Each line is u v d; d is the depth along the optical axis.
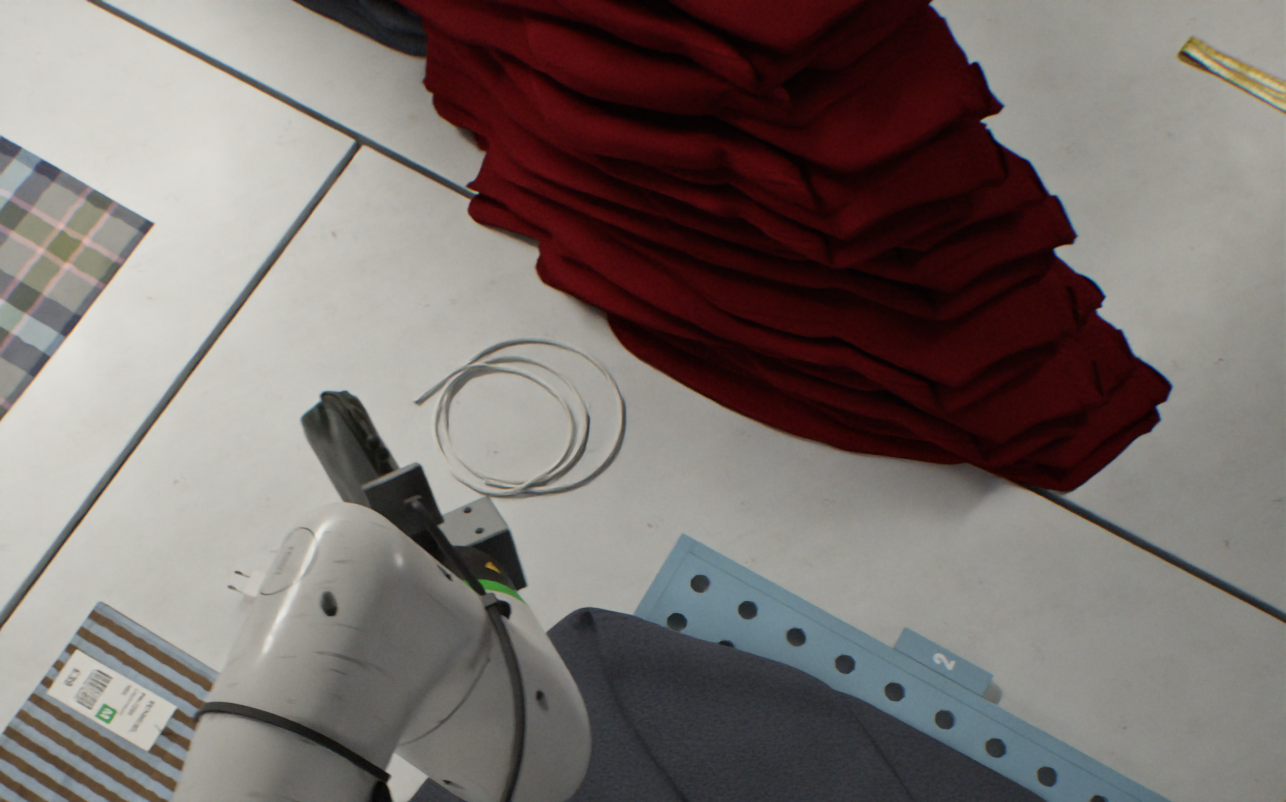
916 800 1.238
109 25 1.524
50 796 1.265
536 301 1.417
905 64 1.148
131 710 1.287
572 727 0.746
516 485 1.351
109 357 1.401
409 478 0.824
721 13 1.106
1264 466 1.357
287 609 0.655
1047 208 1.242
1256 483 1.352
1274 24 1.515
